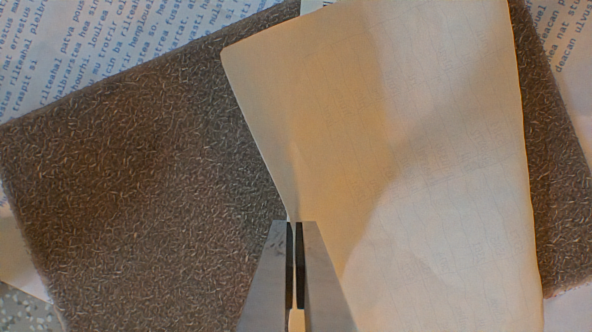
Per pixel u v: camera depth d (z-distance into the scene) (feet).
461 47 0.507
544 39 0.582
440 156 0.525
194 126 0.597
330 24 0.505
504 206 0.517
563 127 0.571
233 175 0.600
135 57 0.614
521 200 0.517
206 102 0.595
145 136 0.603
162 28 0.610
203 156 0.601
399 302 0.566
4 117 0.630
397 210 0.538
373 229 0.538
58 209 0.615
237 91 0.368
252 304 0.278
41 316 0.649
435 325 0.573
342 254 0.530
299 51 0.486
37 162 0.613
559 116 0.571
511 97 0.512
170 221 0.608
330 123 0.510
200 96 0.596
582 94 0.584
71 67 0.620
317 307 0.275
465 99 0.511
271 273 0.325
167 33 0.610
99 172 0.609
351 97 0.517
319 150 0.502
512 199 0.515
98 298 0.622
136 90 0.599
